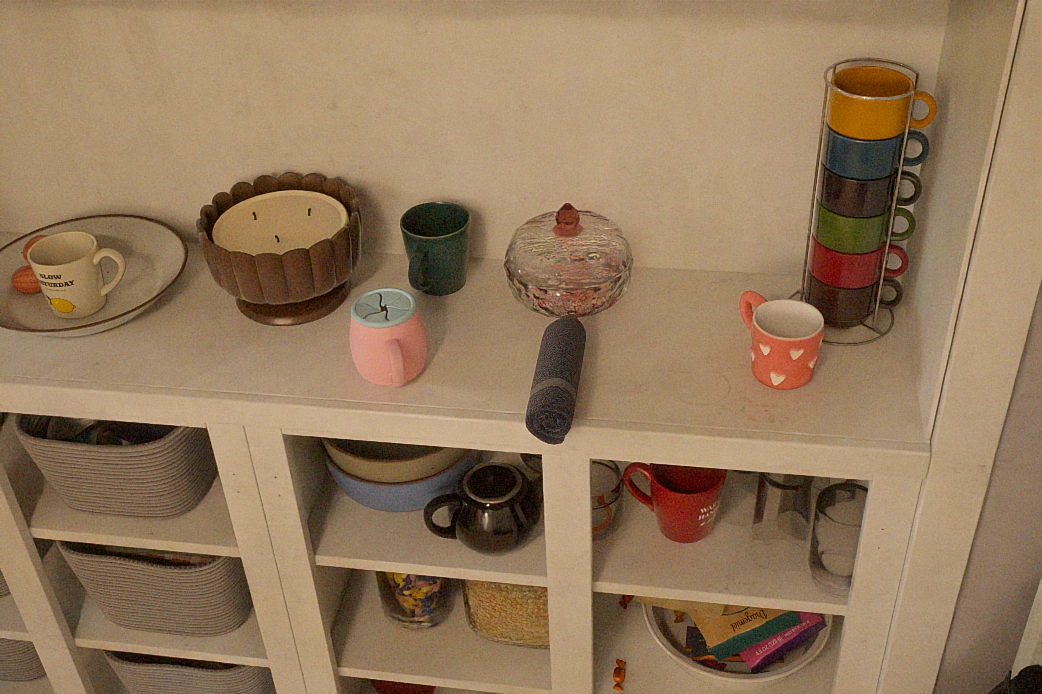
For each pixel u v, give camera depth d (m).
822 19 1.316
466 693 1.914
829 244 1.353
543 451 1.357
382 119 1.479
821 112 1.382
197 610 1.685
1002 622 1.408
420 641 1.728
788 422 1.296
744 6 1.322
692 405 1.325
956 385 1.195
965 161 1.147
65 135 1.569
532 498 1.522
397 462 1.510
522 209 1.525
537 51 1.393
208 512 1.632
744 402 1.325
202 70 1.479
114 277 1.487
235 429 1.415
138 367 1.422
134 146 1.562
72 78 1.515
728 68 1.368
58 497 1.668
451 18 1.385
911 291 1.408
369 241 1.593
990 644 1.434
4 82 1.535
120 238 1.615
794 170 1.431
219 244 1.437
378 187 1.540
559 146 1.462
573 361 1.313
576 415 1.319
